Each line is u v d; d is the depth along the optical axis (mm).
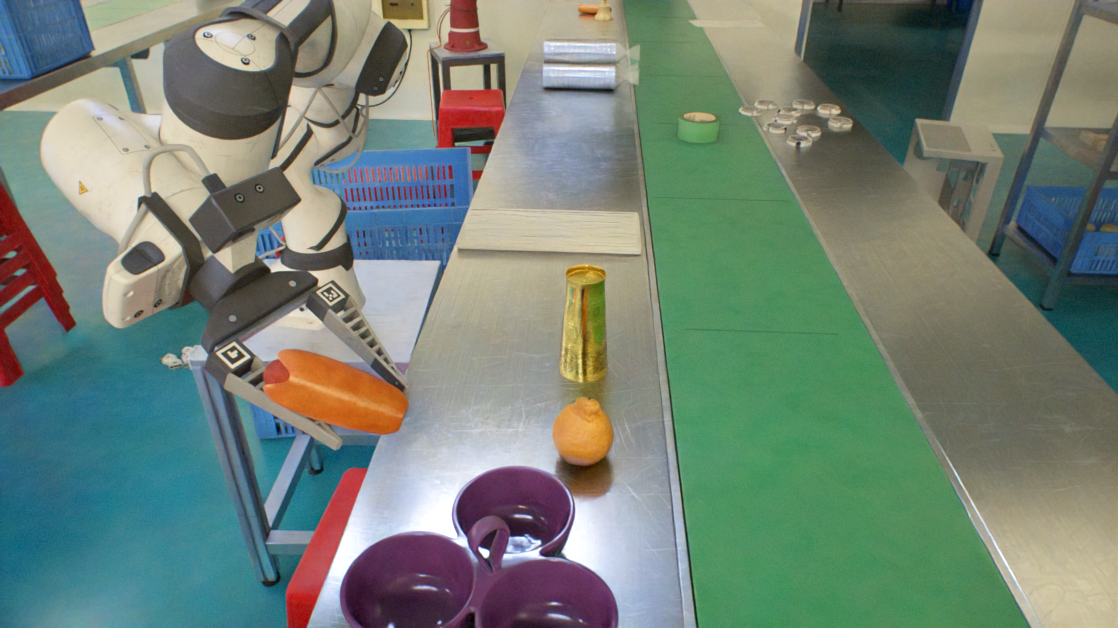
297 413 595
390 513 800
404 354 1345
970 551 759
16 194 3509
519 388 988
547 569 676
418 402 961
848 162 1722
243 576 1673
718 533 777
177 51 611
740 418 935
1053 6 4055
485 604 638
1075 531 785
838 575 732
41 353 2406
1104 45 4144
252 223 559
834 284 1228
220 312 609
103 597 1623
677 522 790
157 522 1805
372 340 673
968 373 1023
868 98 4995
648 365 1034
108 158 612
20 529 1784
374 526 784
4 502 1857
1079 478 852
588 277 959
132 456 2001
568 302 957
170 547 1741
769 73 2417
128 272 572
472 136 3649
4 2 2165
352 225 1759
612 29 3002
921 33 6833
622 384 997
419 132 4325
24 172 3748
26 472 1947
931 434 913
